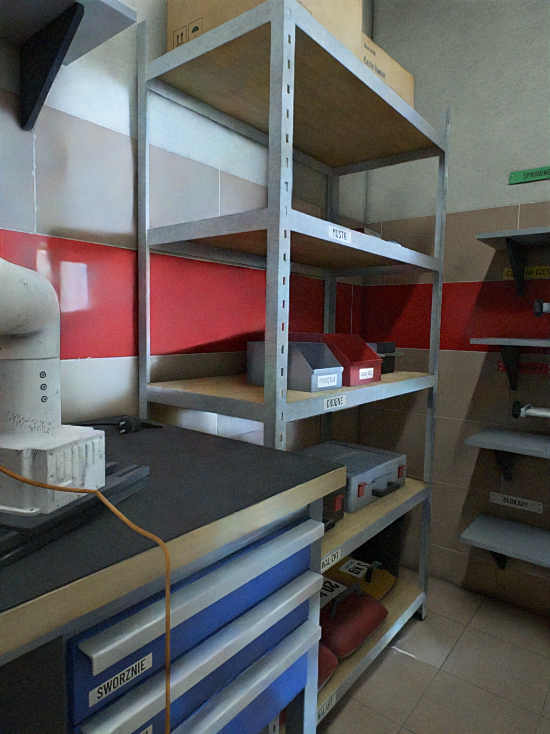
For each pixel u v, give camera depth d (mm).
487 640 1778
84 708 526
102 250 1249
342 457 1771
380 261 1807
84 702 525
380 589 1812
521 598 1985
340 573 1890
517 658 1684
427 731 1372
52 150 1130
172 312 1443
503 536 1840
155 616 566
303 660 876
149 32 1318
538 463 1918
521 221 1909
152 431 1124
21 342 570
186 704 649
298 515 862
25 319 510
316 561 902
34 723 576
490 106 1960
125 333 1320
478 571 2088
